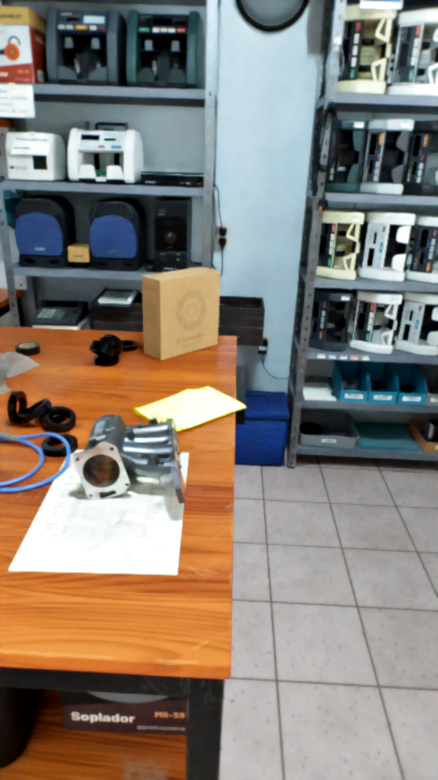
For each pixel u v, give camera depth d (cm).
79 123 230.7
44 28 204.4
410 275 225.9
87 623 57.3
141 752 80.1
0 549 67.6
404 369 263.4
